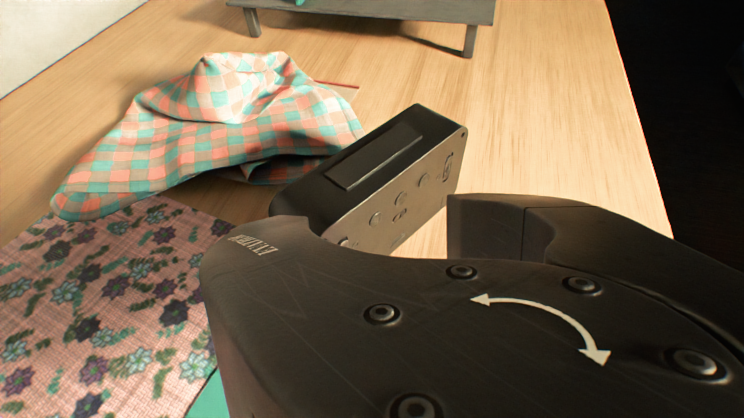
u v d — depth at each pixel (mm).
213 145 321
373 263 65
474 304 51
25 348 228
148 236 279
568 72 399
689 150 1605
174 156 314
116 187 294
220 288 61
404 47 447
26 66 429
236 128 340
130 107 373
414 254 261
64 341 229
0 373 219
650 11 2440
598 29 456
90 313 241
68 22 464
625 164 309
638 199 285
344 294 56
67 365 220
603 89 376
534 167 311
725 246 1297
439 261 64
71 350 226
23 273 262
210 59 306
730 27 2264
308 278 61
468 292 54
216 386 208
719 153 1586
